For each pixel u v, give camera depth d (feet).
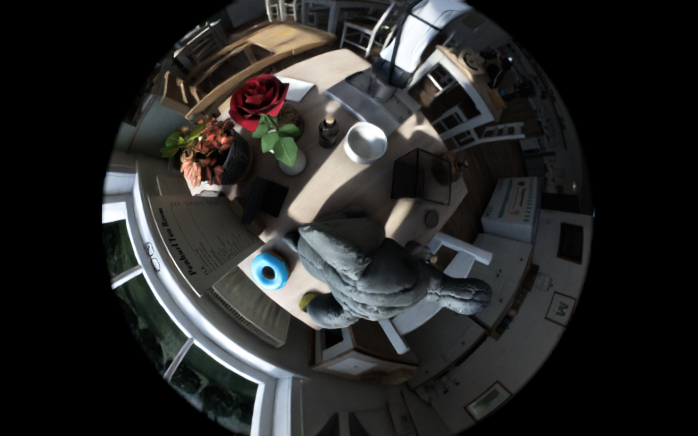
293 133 0.379
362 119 0.934
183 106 0.351
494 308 1.995
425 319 0.863
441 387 1.439
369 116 0.927
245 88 0.174
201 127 0.307
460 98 3.897
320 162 0.959
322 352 1.564
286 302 1.022
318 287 1.055
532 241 1.925
